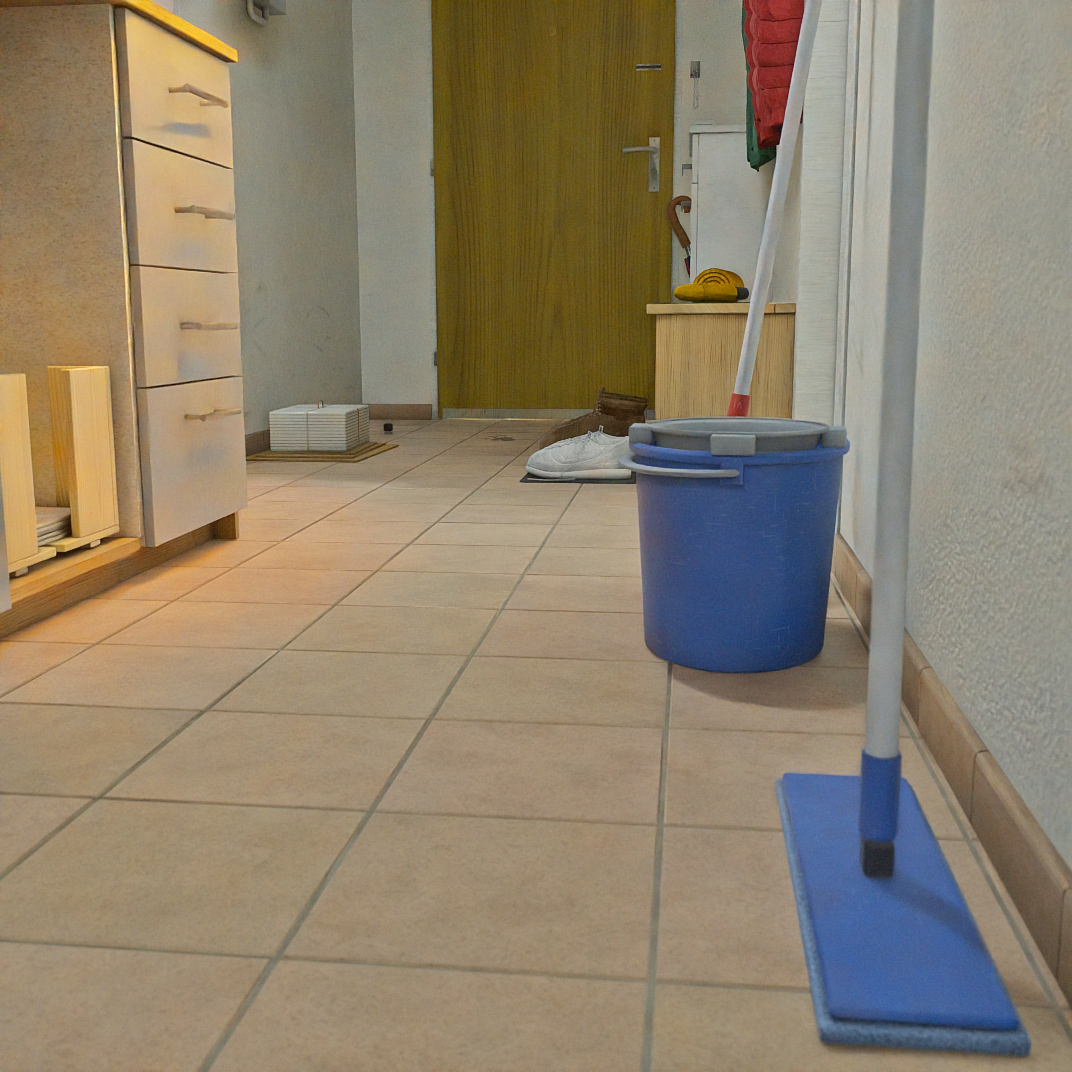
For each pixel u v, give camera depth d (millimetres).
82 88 1850
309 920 878
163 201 1977
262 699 1386
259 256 3883
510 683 1443
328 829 1034
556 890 923
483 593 1910
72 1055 719
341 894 918
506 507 2766
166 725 1299
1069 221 836
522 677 1467
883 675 875
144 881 940
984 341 1072
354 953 833
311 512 2705
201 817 1060
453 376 5049
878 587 868
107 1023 751
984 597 1055
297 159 4238
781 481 1425
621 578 2017
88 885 934
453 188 4921
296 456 3674
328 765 1182
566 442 3229
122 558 2000
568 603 1842
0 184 1891
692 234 3891
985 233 1075
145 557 2084
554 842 1007
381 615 1772
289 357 4192
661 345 3073
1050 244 879
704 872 952
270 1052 721
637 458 1548
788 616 1476
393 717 1326
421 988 789
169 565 2134
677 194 4830
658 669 1499
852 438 1926
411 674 1480
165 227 1986
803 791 1060
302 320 4325
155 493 1967
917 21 800
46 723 1307
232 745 1237
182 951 839
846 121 2789
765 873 950
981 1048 714
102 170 1868
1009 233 994
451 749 1224
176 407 2041
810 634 1515
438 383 5061
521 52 4800
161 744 1244
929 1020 722
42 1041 733
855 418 1895
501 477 3278
